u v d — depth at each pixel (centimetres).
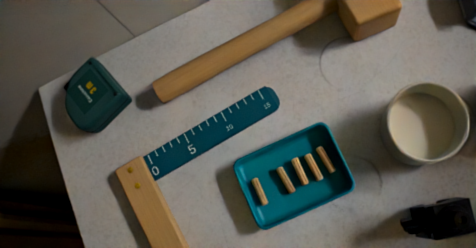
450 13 44.2
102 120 45.6
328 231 41.7
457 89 42.4
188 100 47.0
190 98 47.0
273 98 44.9
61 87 50.1
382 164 42.2
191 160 45.5
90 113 44.9
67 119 49.1
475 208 39.7
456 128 38.8
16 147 64.9
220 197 44.2
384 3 40.1
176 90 44.9
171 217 43.2
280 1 47.7
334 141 41.3
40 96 50.5
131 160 45.0
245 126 44.6
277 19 43.5
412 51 44.1
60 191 100.7
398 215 40.8
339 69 45.0
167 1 46.2
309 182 42.7
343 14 43.1
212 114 46.2
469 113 41.7
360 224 41.3
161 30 49.4
